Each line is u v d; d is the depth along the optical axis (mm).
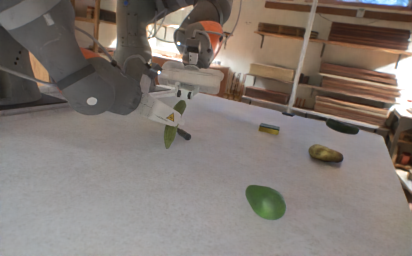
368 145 1267
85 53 683
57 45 589
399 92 3213
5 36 843
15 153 678
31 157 671
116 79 712
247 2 4013
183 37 1035
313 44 3750
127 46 1368
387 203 734
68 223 473
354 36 3302
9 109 841
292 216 602
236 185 699
